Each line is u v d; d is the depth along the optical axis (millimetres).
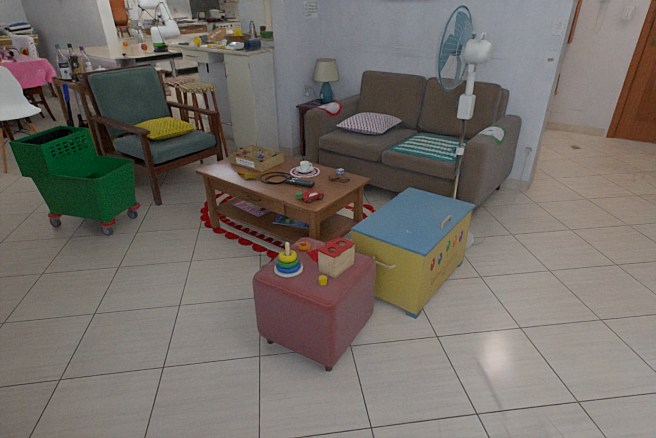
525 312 2166
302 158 4172
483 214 3104
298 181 2511
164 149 3188
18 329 2097
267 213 2829
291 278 1767
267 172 2699
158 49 4755
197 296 2301
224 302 2254
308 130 3439
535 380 1795
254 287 1808
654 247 2695
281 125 4151
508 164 3213
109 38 5448
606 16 4253
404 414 1654
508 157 3136
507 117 3140
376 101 3594
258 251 2689
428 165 2893
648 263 2542
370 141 3240
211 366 1873
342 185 2509
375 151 3118
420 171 2949
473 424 1616
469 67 2289
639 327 2071
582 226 2936
